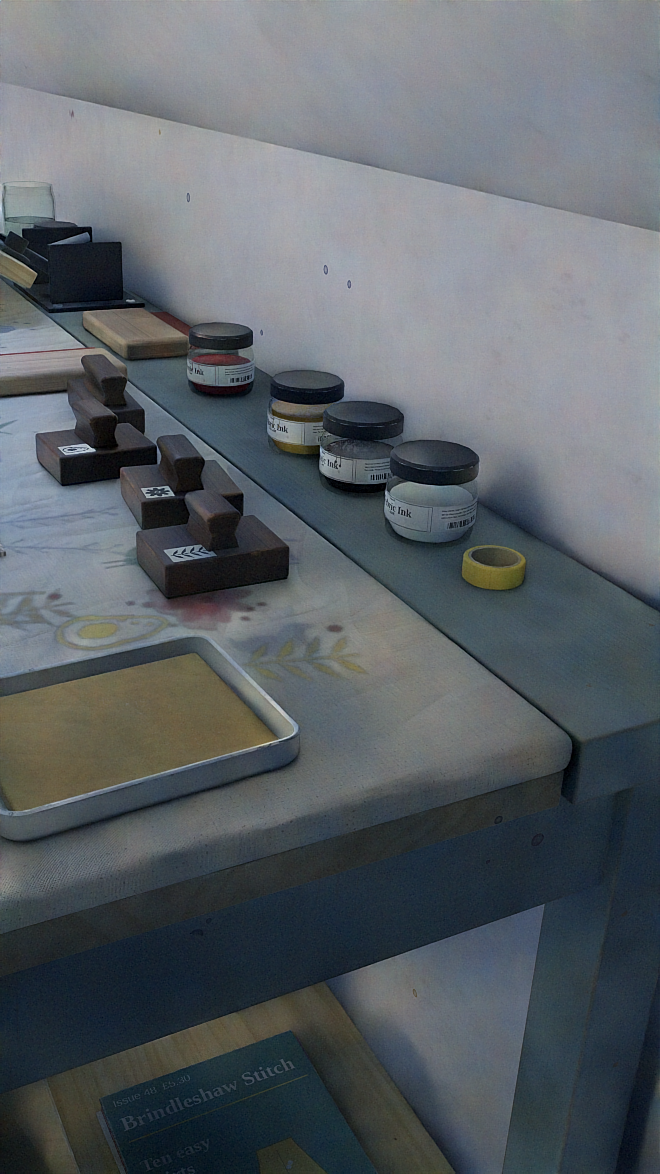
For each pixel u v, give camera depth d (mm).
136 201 1568
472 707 621
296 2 874
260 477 939
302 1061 1193
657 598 780
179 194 1426
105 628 683
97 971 571
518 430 887
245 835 521
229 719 579
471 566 766
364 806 548
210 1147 1096
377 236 1025
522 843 685
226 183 1295
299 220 1153
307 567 775
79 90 1668
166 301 1529
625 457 785
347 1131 1119
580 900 762
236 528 732
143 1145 1095
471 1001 1104
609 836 722
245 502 877
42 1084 1006
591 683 658
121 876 496
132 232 1604
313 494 909
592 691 650
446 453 821
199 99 1253
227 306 1350
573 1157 844
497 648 691
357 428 878
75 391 1043
